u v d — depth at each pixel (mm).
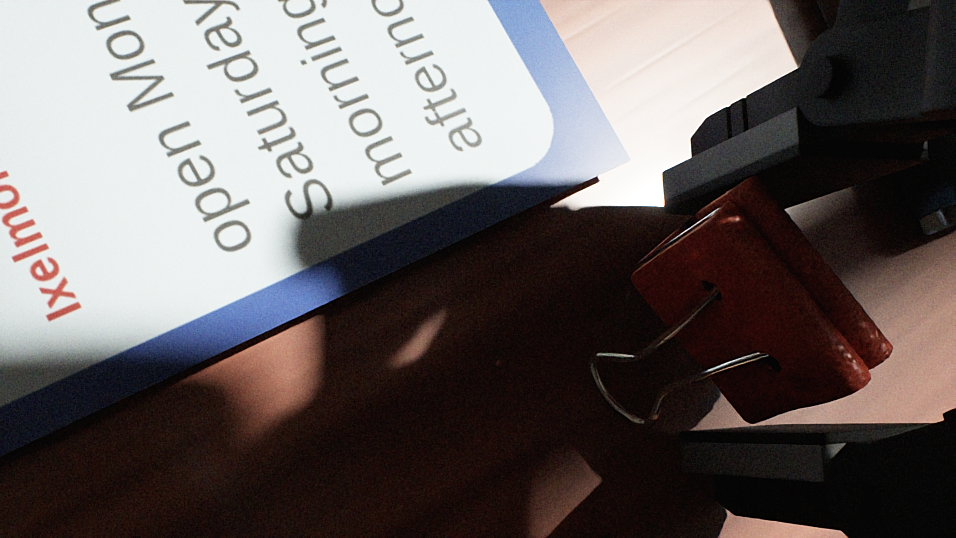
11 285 133
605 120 166
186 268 141
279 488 144
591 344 164
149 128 143
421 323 156
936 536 113
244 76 149
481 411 156
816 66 119
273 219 146
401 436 151
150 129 143
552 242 165
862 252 185
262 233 145
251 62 150
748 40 185
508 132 160
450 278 158
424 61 158
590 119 165
